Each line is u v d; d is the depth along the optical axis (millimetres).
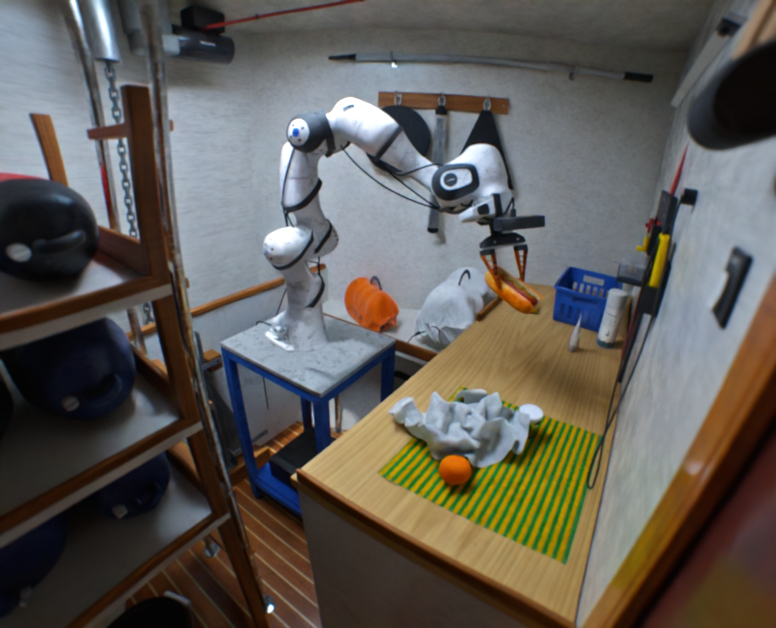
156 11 468
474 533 592
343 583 744
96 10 928
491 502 653
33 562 549
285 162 1004
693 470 235
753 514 177
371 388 1979
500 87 1486
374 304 1684
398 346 1543
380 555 610
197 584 1141
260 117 1704
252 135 1745
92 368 565
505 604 475
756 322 205
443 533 592
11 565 526
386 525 574
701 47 897
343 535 657
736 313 267
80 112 1118
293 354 1182
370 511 631
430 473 720
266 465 1529
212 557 1239
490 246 850
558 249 1711
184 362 619
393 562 595
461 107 1531
